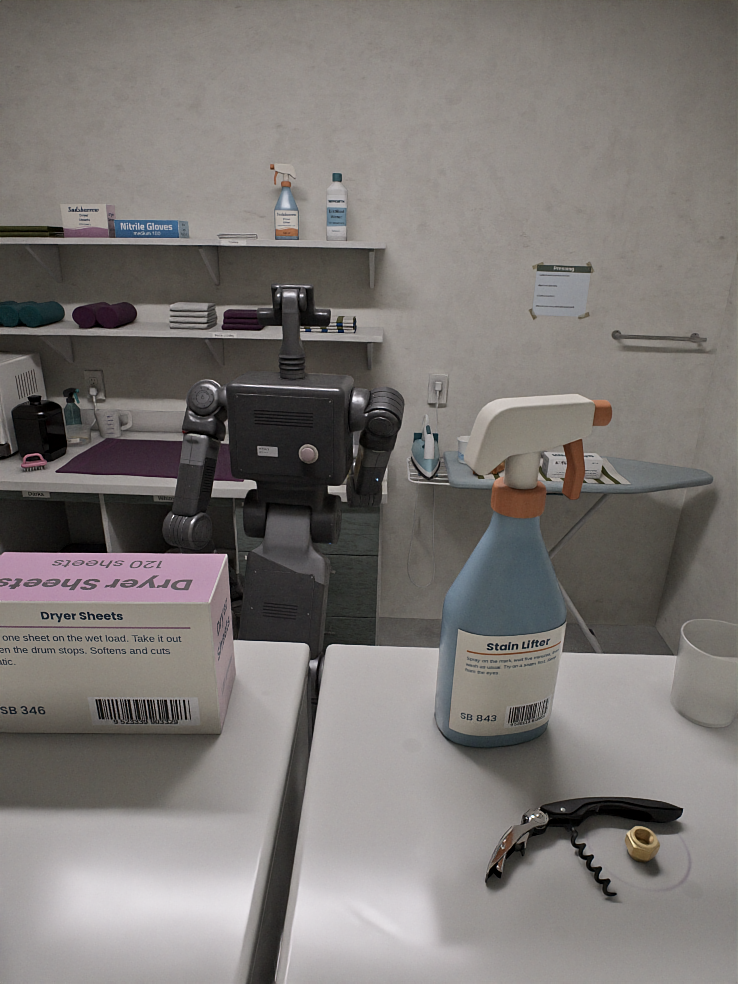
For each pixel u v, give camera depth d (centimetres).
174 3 210.1
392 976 30.7
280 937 42.9
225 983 30.2
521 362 252.2
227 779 42.2
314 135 224.3
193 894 34.5
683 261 235.5
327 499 158.0
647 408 257.2
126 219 237.1
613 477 231.3
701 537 255.3
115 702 44.7
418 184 229.2
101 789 41.1
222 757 44.0
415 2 207.8
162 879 35.3
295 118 222.4
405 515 279.1
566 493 41.7
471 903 34.4
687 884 35.5
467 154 224.8
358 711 48.8
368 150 225.5
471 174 227.3
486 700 43.5
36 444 224.3
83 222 223.4
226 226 236.9
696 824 39.3
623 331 246.1
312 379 150.2
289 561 157.5
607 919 33.5
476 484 224.0
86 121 224.8
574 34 209.5
